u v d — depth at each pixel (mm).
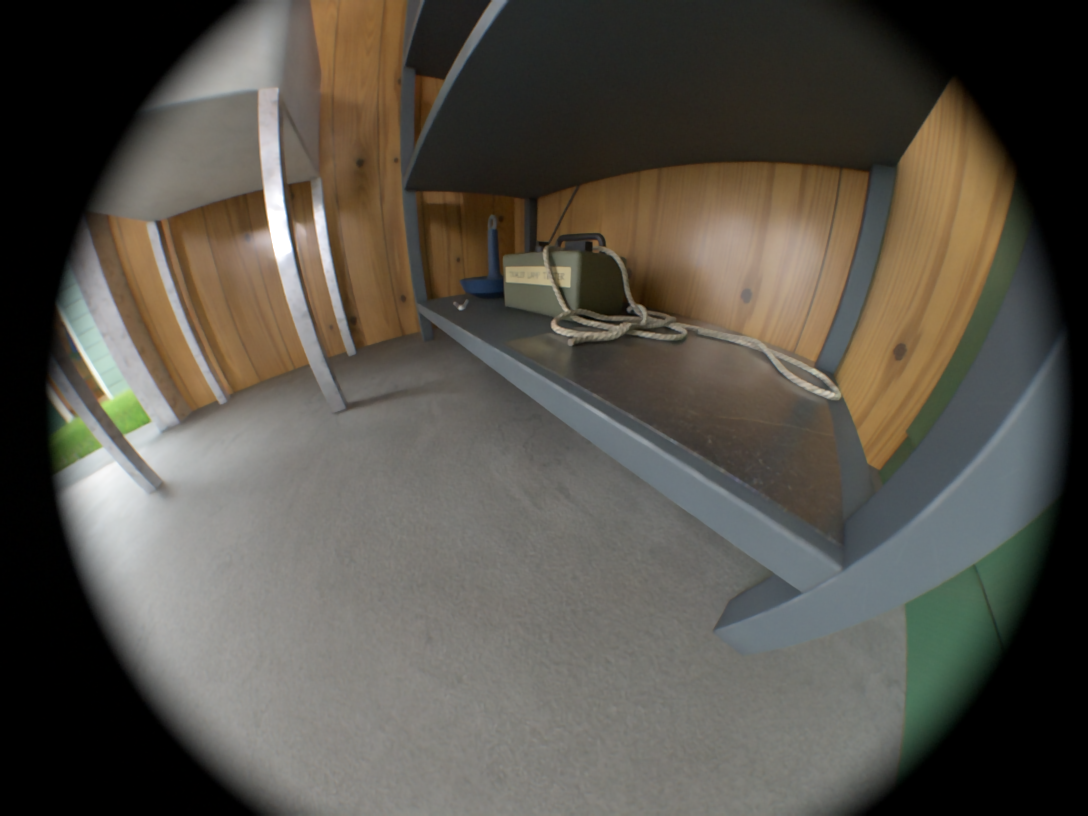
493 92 163
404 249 637
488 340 277
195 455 188
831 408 164
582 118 227
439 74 292
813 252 240
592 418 159
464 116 205
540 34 83
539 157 368
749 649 93
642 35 76
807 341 301
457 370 506
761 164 233
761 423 140
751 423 140
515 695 93
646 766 51
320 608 110
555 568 177
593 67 125
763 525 82
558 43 94
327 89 208
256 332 414
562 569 177
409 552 175
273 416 325
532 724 77
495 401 400
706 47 71
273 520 160
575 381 183
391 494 226
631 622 137
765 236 292
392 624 120
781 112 111
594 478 265
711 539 191
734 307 392
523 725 76
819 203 197
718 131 194
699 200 351
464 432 327
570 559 184
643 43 84
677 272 459
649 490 249
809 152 151
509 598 153
